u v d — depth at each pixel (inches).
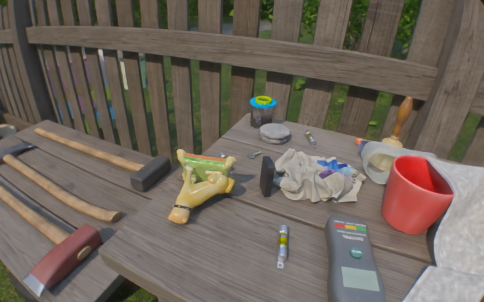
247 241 13.46
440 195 11.76
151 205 15.37
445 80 19.54
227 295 10.80
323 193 16.65
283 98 30.40
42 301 19.25
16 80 56.65
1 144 41.12
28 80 47.48
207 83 33.87
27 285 20.21
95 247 24.73
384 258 12.75
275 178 18.49
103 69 78.41
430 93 21.99
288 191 17.17
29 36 43.56
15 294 36.10
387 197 14.68
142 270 11.54
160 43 32.09
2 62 56.45
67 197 29.76
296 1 24.67
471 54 17.63
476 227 12.65
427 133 22.23
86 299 20.26
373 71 23.53
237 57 28.73
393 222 14.49
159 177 35.26
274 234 13.98
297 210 15.73
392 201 14.15
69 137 44.74
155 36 31.89
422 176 15.28
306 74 26.44
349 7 22.95
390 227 14.73
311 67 25.88
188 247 12.90
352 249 11.71
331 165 19.72
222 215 15.01
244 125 26.16
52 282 19.95
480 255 11.16
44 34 41.23
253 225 14.47
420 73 21.76
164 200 15.83
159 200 15.80
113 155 37.88
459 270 11.37
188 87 35.49
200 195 14.54
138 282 11.93
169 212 14.96
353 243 12.22
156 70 36.41
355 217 15.41
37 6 40.80
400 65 22.22
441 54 20.76
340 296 9.88
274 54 26.82
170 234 13.55
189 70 34.20
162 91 37.86
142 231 13.58
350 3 22.74
